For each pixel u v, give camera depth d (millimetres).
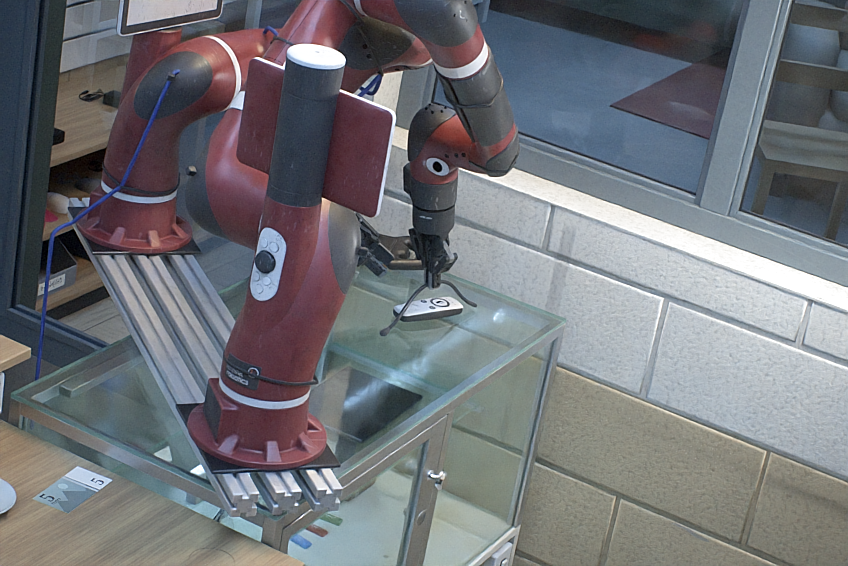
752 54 3446
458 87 3081
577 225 3602
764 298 3459
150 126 3370
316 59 2677
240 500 2799
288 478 2856
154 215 3489
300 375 2853
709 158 3550
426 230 3429
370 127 2707
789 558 3577
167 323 3306
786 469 3531
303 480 2905
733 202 3550
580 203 3635
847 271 3468
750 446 3553
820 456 3490
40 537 2768
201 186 2915
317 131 2717
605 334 3638
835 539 3521
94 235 3482
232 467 2845
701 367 3558
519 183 3677
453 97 3117
